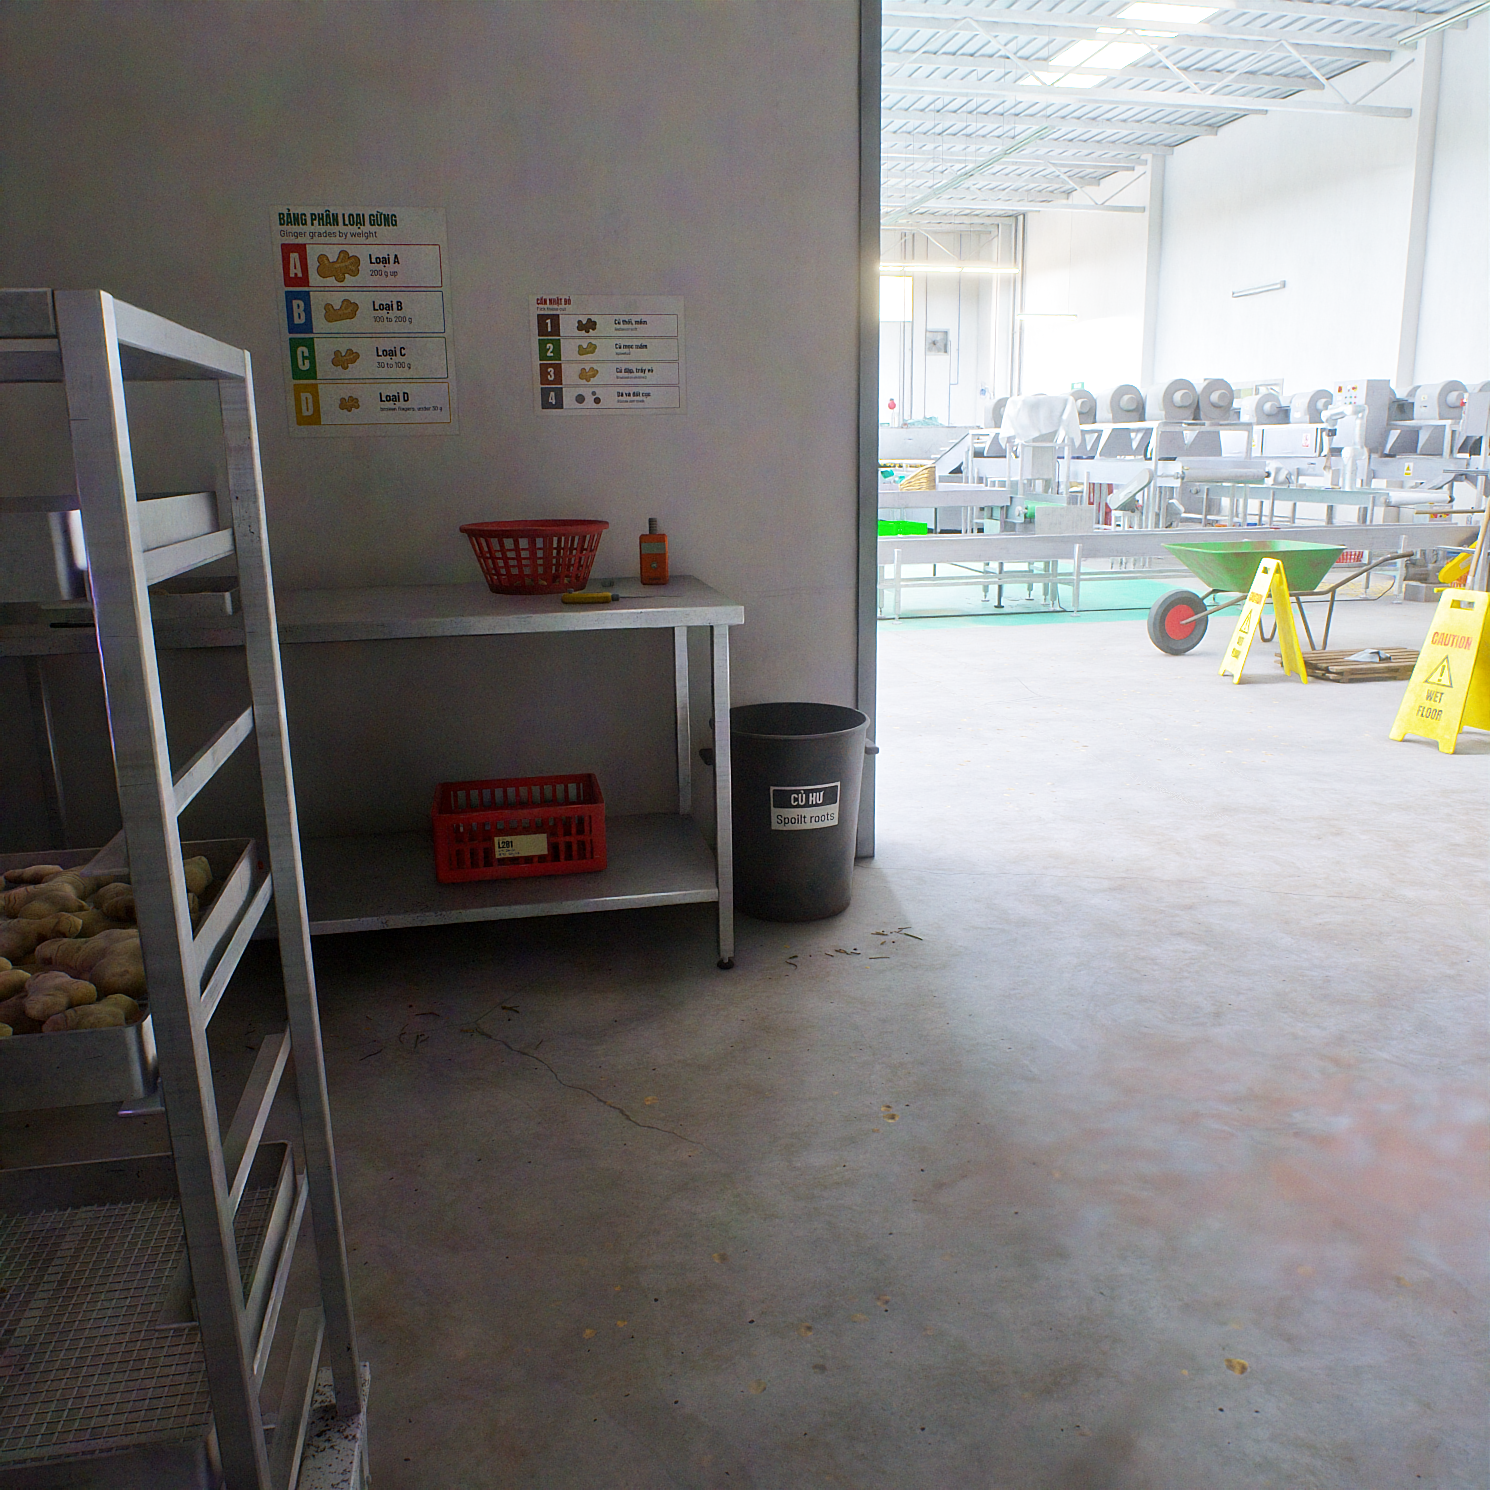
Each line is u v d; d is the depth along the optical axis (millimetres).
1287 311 17378
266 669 1099
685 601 2703
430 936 3052
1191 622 6859
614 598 2696
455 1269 1797
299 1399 1151
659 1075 2356
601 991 2728
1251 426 11179
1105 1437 1468
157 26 2765
